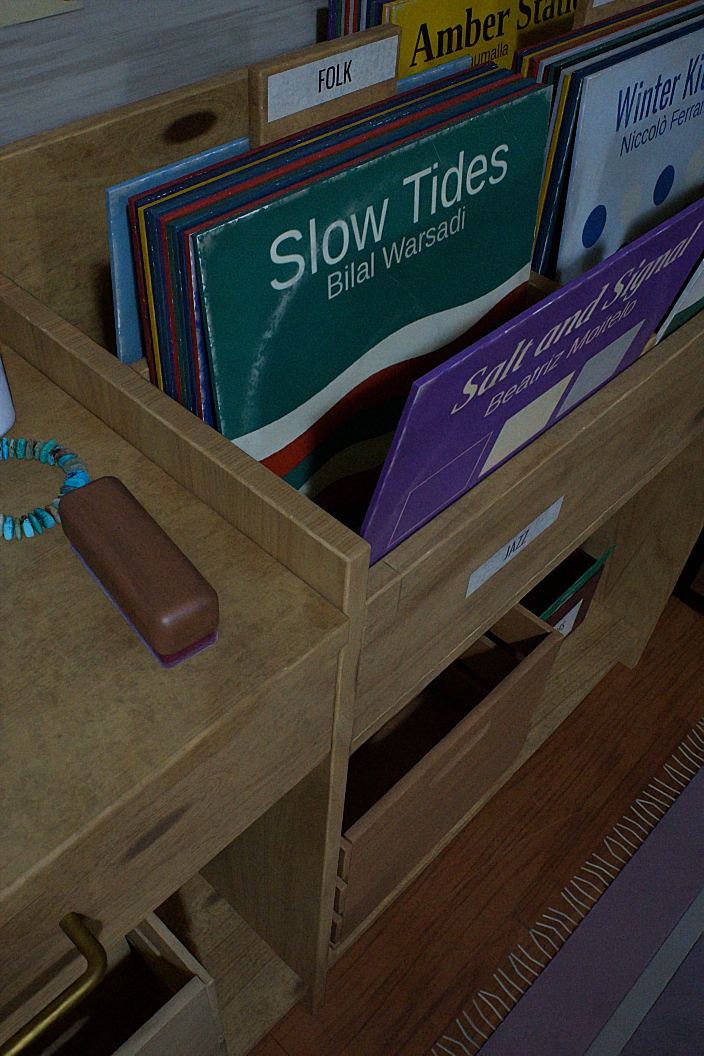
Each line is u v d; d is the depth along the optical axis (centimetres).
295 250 51.9
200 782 48.2
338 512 68.4
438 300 64.8
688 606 150.7
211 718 45.0
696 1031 105.8
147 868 49.2
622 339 61.2
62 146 65.2
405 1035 104.6
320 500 65.9
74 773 42.6
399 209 56.9
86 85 67.8
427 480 50.3
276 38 78.5
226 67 76.4
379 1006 106.6
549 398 57.6
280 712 51.0
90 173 68.1
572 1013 106.6
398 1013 106.2
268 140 53.8
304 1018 105.3
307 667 48.8
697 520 117.6
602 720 135.0
